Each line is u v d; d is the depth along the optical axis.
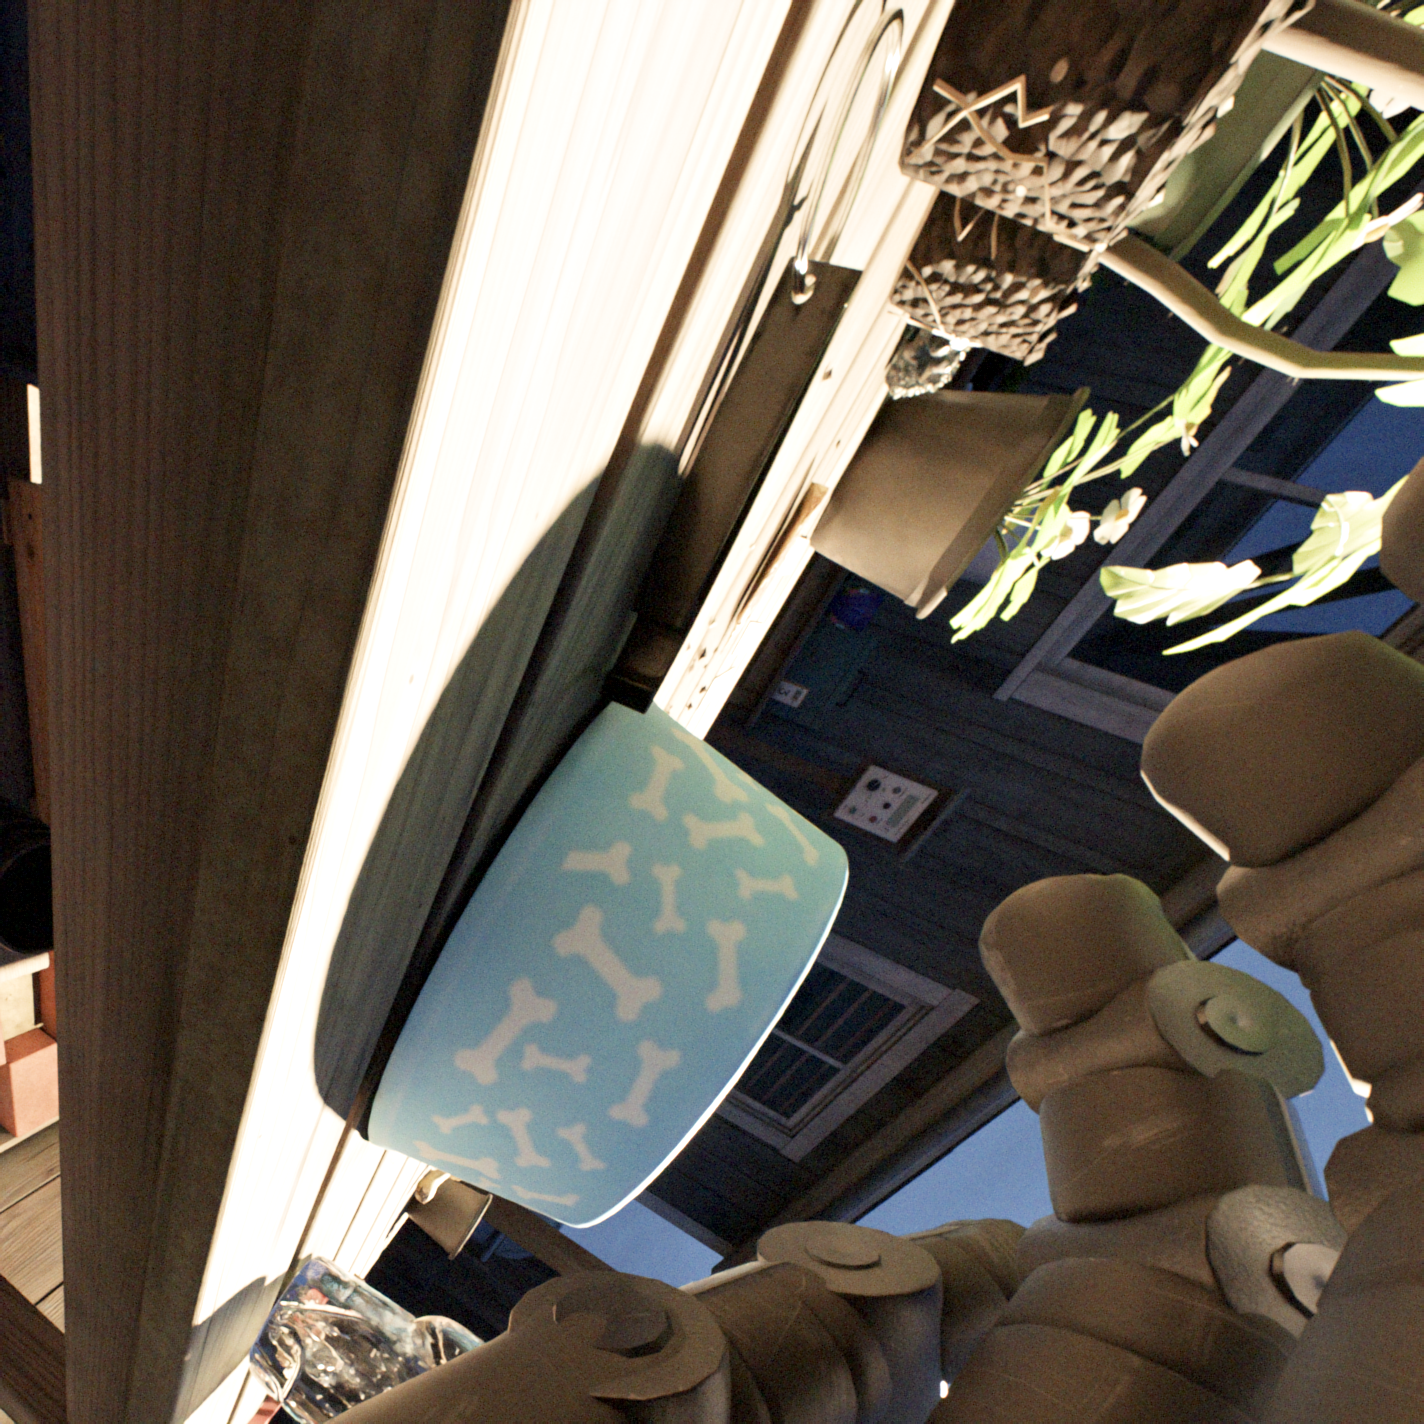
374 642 0.069
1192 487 1.730
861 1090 2.760
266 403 0.062
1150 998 0.062
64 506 0.109
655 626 0.145
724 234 0.087
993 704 2.084
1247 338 0.170
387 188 0.051
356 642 0.068
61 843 0.149
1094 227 0.122
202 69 0.074
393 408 0.057
